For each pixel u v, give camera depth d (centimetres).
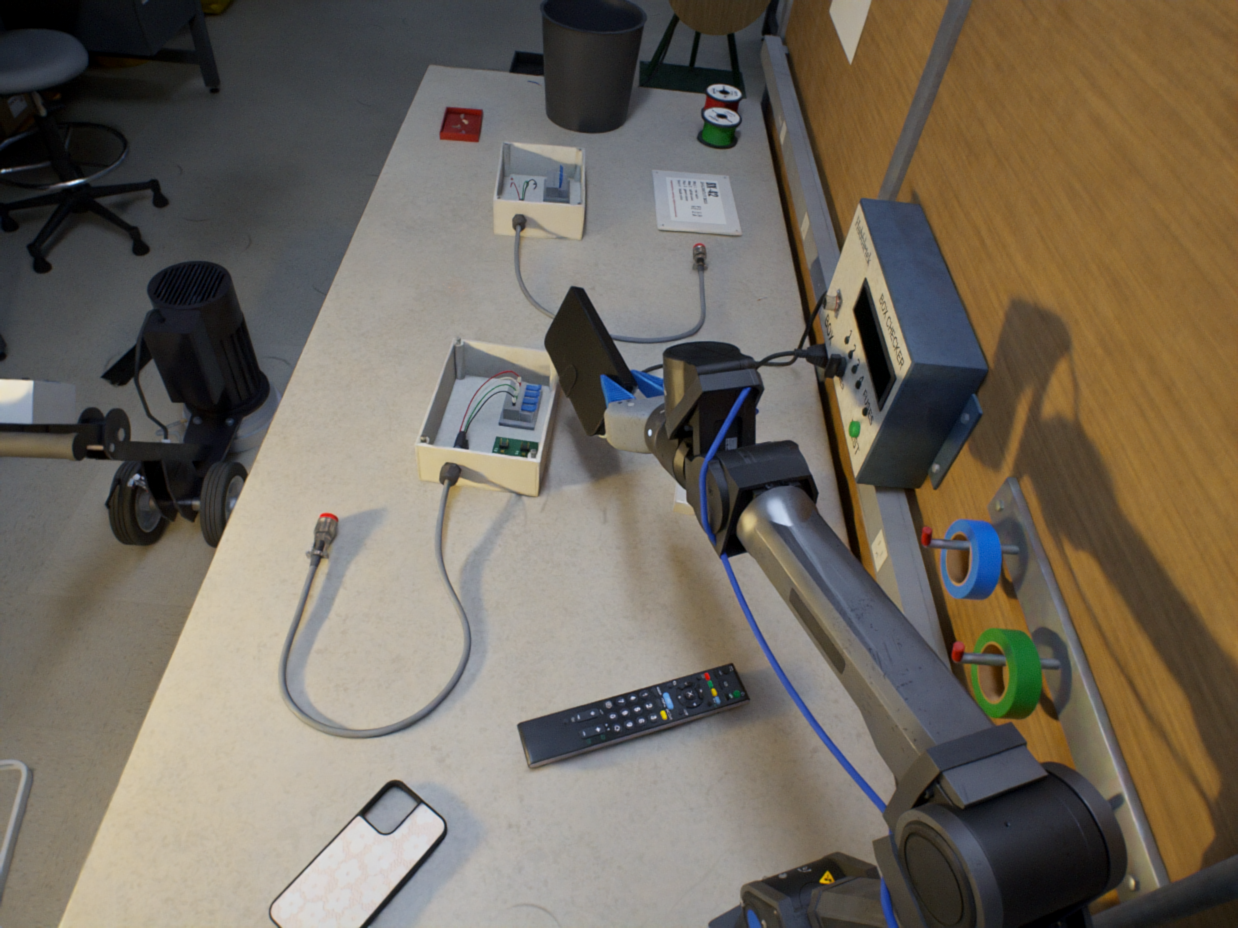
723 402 59.3
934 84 89.0
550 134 163.9
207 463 199.8
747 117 177.5
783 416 115.7
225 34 386.9
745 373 57.8
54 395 130.8
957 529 66.1
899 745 41.2
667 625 91.4
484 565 94.3
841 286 95.1
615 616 91.5
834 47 131.7
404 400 110.7
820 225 120.2
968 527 64.3
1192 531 47.3
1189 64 50.5
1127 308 54.9
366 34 400.8
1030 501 64.7
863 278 87.7
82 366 232.9
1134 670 51.1
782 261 141.6
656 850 75.3
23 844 149.8
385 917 69.5
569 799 77.7
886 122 104.8
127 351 234.3
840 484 111.0
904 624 45.7
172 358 184.9
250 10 408.1
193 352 183.8
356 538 95.1
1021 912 35.1
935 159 88.6
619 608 92.2
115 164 254.2
